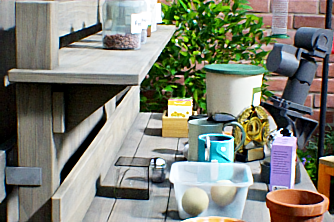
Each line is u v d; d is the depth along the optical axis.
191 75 3.328
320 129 2.954
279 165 1.523
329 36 1.664
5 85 1.293
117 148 1.954
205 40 3.021
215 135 1.657
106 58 1.359
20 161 1.189
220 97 2.375
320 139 2.960
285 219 1.225
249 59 3.400
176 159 1.912
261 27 3.370
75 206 1.313
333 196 3.161
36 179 1.191
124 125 2.117
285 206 1.213
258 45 3.227
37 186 1.195
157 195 1.580
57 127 1.176
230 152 1.600
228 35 3.383
